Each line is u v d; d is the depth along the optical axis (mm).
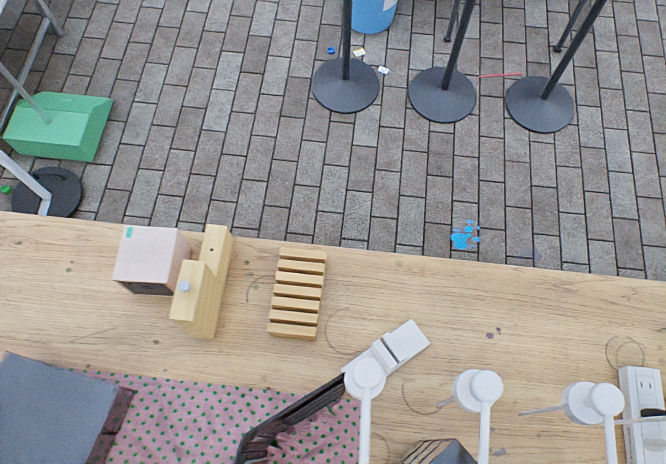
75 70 2113
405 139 2012
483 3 2292
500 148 2004
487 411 488
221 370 789
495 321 825
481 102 2085
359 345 807
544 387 786
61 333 807
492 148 2003
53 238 867
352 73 2091
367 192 1924
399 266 858
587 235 1871
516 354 805
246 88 2093
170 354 797
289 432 751
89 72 2111
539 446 754
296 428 751
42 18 2219
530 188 1941
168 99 2067
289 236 1848
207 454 742
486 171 1963
